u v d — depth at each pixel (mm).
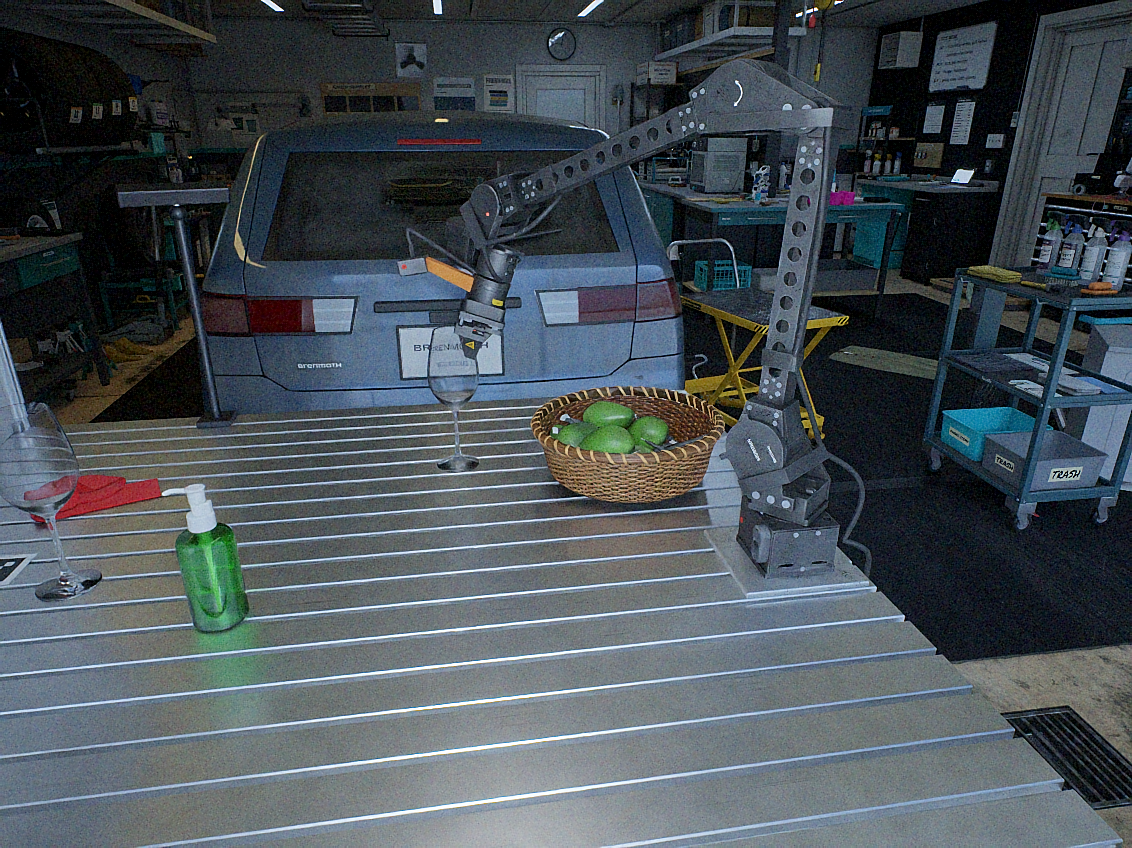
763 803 607
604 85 8406
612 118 8564
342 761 649
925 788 621
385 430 1369
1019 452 2937
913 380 4436
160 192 1230
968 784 624
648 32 8282
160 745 677
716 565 940
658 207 6924
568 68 8288
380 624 830
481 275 1137
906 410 3962
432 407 1482
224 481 1171
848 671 755
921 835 579
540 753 657
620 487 1056
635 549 977
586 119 8543
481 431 1365
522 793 617
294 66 7914
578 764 645
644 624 828
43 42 4017
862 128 9015
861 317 5934
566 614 846
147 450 1286
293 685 745
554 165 976
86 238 5447
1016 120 6592
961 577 2482
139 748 664
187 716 700
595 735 680
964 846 570
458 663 769
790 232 804
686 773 637
